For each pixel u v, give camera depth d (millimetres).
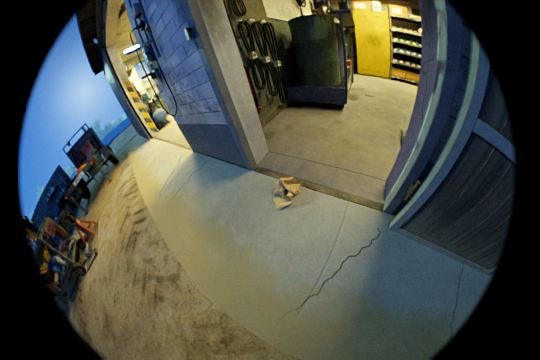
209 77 637
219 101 742
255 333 375
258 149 1115
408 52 1570
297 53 1340
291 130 1403
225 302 502
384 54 2032
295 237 687
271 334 364
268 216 812
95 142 2370
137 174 1742
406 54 1636
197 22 403
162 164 1662
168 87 856
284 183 876
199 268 651
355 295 404
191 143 1488
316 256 590
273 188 899
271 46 1172
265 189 958
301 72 1502
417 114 356
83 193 1878
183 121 1211
